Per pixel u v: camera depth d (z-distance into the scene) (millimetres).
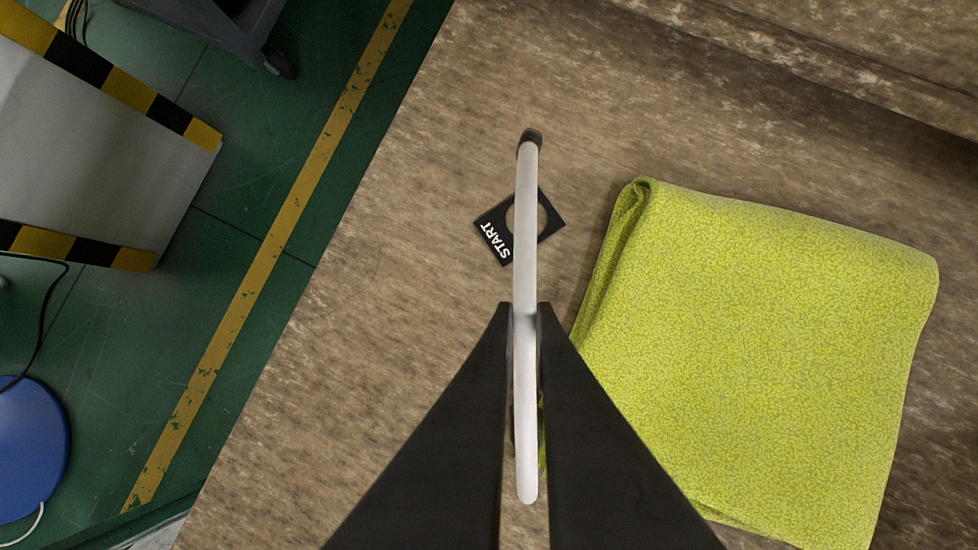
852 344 239
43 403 1122
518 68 283
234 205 1158
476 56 287
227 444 272
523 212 168
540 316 165
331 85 1174
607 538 82
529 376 170
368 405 267
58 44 763
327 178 1144
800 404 238
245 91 1193
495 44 286
